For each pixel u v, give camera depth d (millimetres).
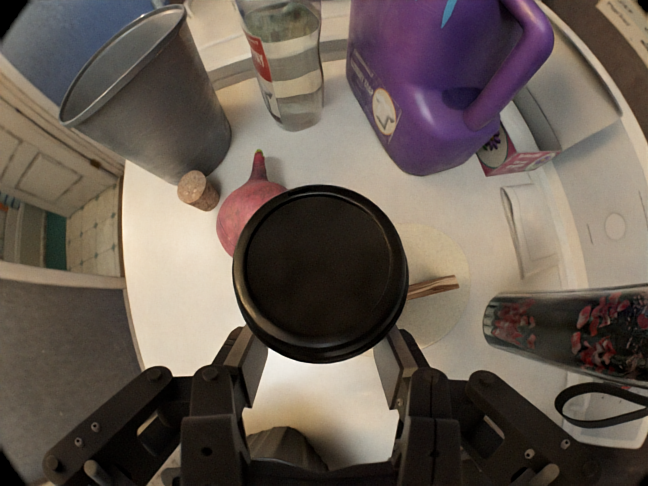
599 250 179
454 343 209
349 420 195
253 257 77
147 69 88
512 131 219
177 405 50
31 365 259
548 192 241
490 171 229
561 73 141
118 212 1163
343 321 69
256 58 152
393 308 70
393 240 77
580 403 180
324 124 246
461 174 239
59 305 520
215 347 205
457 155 195
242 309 70
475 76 136
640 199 104
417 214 230
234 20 287
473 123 151
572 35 104
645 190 93
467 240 227
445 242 210
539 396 194
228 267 218
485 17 78
